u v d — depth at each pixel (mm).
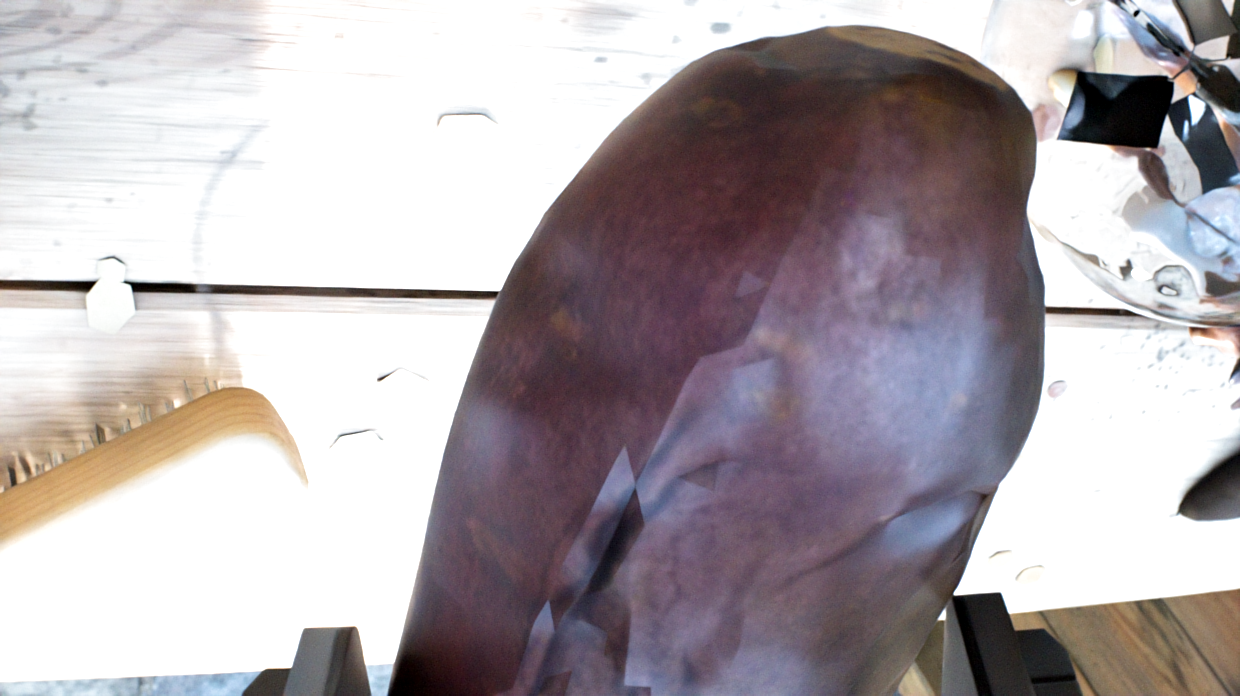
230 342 406
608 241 181
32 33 337
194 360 406
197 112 363
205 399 390
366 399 433
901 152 170
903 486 178
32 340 385
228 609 465
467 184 401
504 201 408
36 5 333
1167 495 595
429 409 443
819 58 179
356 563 471
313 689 201
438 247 410
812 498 176
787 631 185
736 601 181
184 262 387
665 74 400
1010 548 579
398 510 463
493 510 194
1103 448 561
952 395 176
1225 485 584
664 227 176
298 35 360
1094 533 593
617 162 184
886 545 183
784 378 171
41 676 457
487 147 395
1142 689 1537
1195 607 1478
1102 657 1589
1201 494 590
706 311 173
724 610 182
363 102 377
